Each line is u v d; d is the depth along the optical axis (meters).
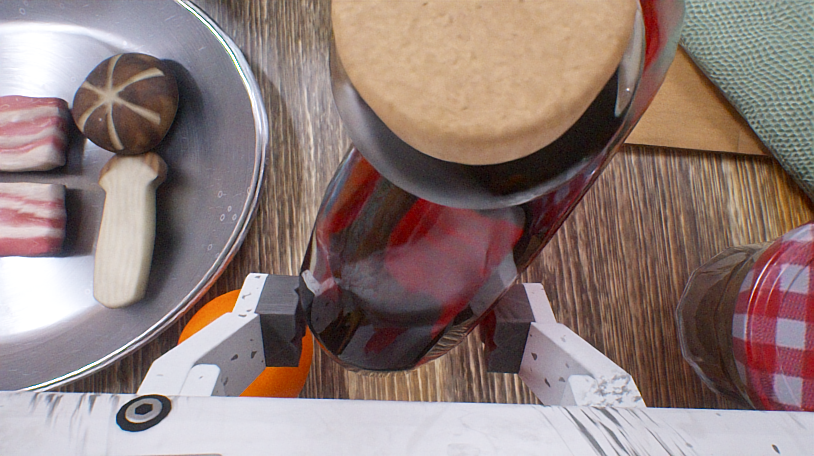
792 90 0.186
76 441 0.080
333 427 0.085
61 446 0.080
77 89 0.233
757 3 0.189
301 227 0.230
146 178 0.228
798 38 0.184
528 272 0.214
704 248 0.205
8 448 0.079
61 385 0.217
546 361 0.121
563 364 0.116
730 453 0.085
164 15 0.235
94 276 0.224
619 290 0.208
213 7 0.249
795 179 0.194
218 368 0.104
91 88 0.227
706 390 0.200
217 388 0.103
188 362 0.105
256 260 0.231
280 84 0.239
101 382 0.235
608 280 0.209
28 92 0.257
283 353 0.128
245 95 0.221
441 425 0.086
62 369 0.220
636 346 0.205
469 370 0.213
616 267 0.209
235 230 0.213
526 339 0.126
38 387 0.217
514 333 0.125
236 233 0.213
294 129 0.236
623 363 0.205
